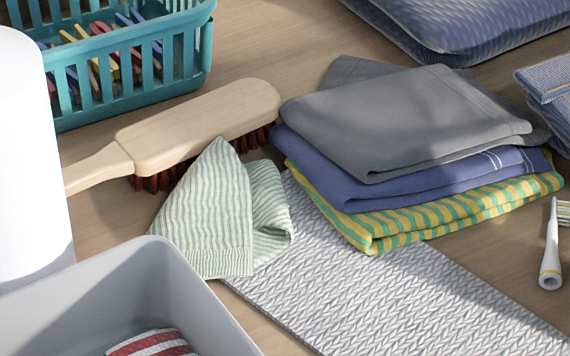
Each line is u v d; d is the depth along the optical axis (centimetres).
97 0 112.0
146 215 97.0
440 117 99.6
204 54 105.1
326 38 112.4
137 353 85.5
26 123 76.8
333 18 114.5
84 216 97.0
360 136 97.8
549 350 86.7
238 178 95.6
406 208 95.6
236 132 99.1
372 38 112.4
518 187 96.4
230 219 94.1
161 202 98.0
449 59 106.5
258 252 92.9
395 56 110.5
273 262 92.8
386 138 97.7
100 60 100.3
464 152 96.9
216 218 94.3
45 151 79.6
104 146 102.7
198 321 84.6
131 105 104.8
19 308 82.8
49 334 85.3
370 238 92.2
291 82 108.2
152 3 114.0
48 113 79.2
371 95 102.0
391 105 100.8
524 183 96.7
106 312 87.0
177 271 85.0
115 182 99.7
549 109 99.4
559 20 109.7
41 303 83.6
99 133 103.8
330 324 88.6
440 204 95.5
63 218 84.3
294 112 100.0
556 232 93.9
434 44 105.3
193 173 96.3
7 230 80.5
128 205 97.8
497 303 89.8
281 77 108.6
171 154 96.6
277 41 112.2
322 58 110.4
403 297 90.3
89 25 110.2
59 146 102.7
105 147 97.0
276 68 109.5
